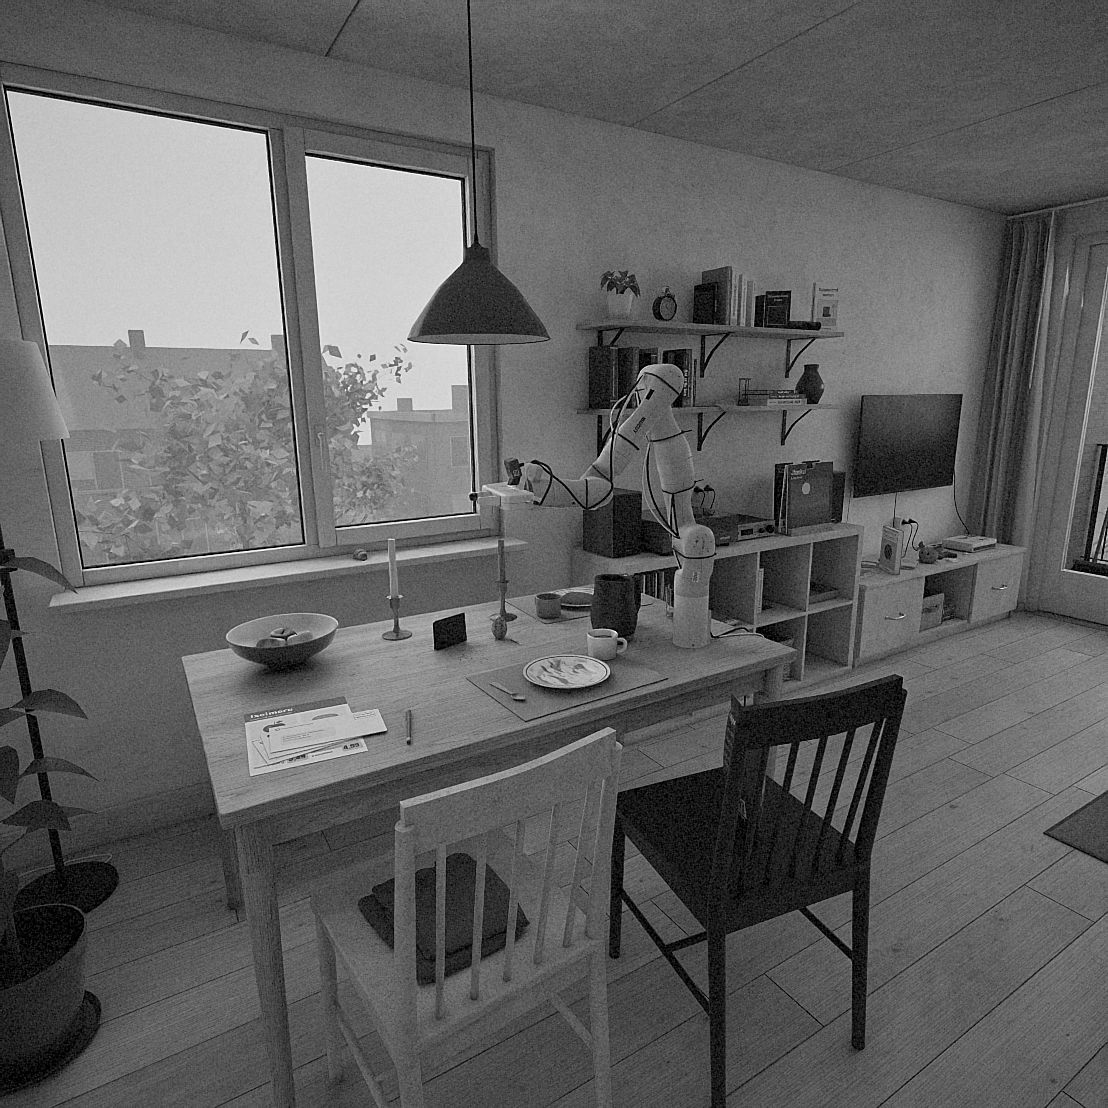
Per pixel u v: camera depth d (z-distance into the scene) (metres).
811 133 2.905
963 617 4.183
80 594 2.083
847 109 2.663
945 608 4.127
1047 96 2.565
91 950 1.838
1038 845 2.220
